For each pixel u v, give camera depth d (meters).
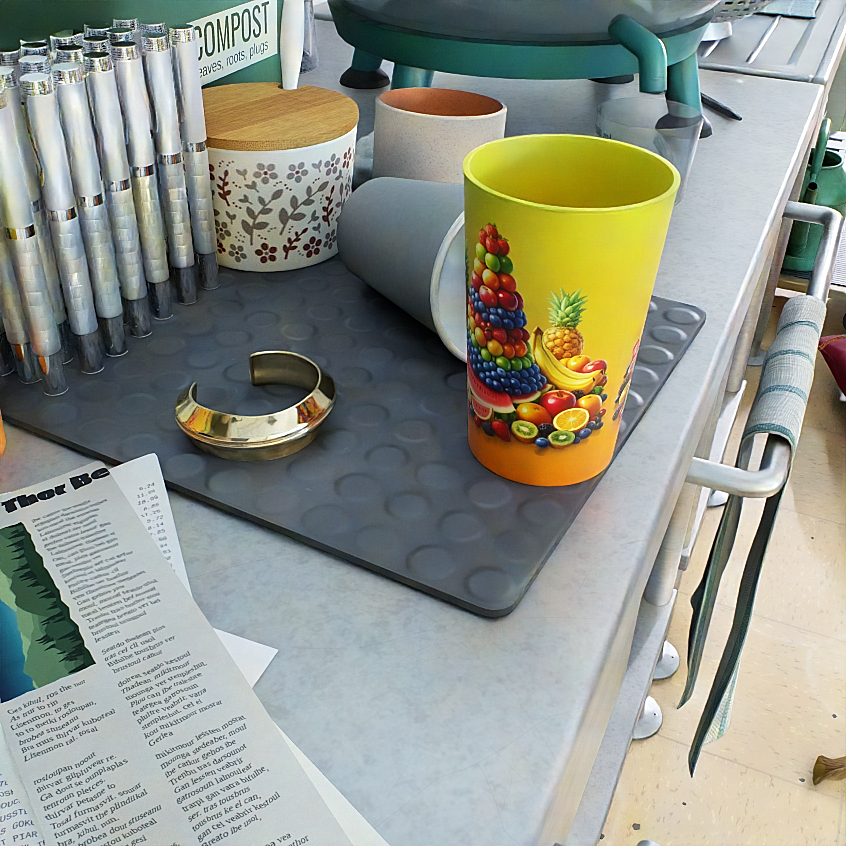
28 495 0.404
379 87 0.903
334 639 0.344
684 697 0.722
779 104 0.887
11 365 0.473
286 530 0.386
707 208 0.680
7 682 0.322
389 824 0.286
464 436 0.440
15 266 0.421
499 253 0.355
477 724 0.315
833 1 1.290
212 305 0.537
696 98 0.798
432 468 0.420
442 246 0.441
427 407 0.458
